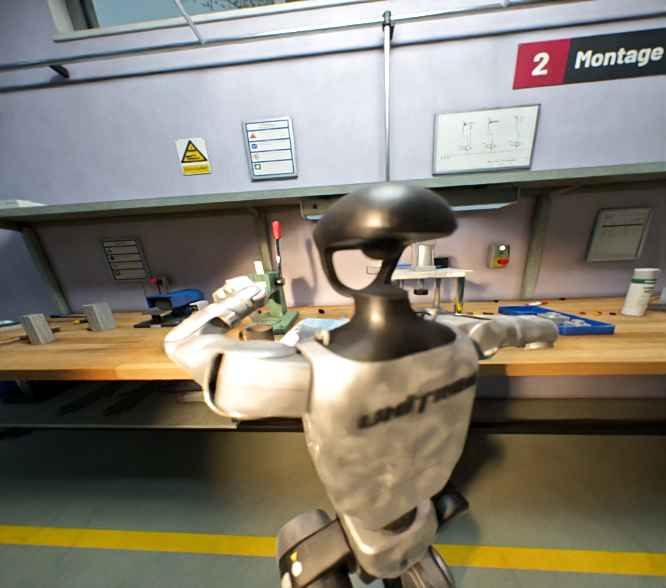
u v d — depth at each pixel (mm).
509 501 834
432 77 964
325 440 190
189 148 1097
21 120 1107
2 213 987
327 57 964
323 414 180
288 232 1192
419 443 220
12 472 1056
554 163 1030
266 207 1153
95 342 836
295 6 914
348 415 177
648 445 1038
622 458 981
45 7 970
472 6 840
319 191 885
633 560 662
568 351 582
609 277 1165
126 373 614
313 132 1050
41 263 1286
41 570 703
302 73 986
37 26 991
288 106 1025
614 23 881
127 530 800
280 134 1049
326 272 242
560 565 659
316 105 1018
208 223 1203
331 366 187
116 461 1089
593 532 732
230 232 1210
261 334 630
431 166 1063
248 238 1214
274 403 183
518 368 540
